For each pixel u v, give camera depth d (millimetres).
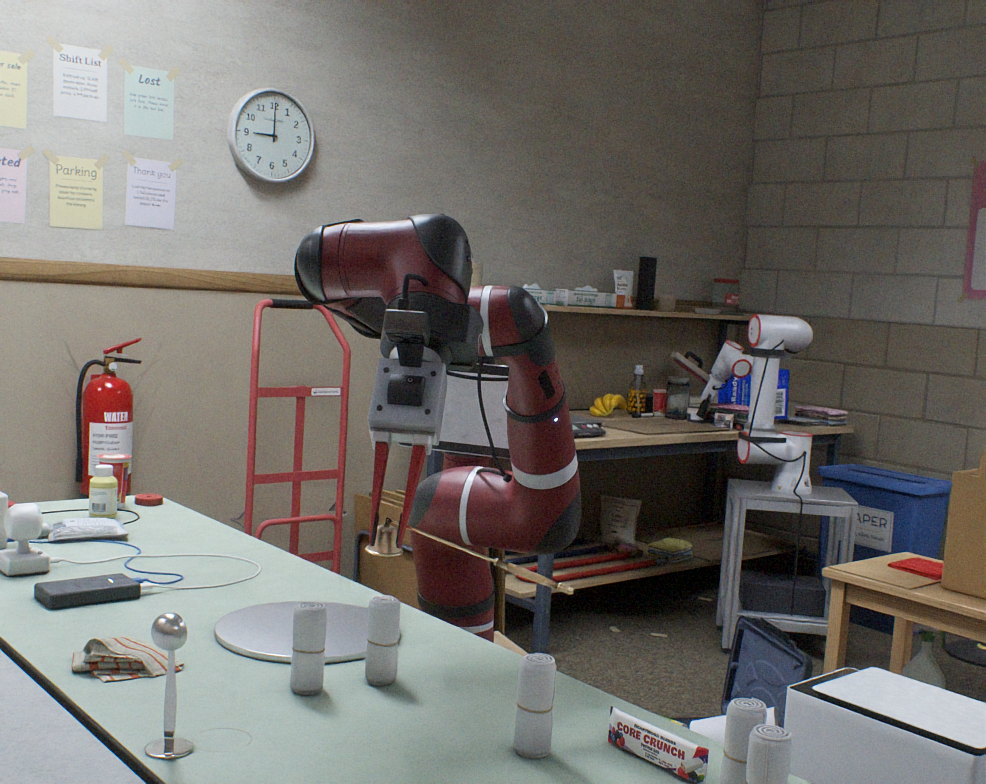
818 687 2408
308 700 1418
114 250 3522
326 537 4159
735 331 5563
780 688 3138
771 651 3213
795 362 5303
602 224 4883
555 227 4708
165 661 1492
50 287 3410
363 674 1524
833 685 2427
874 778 2295
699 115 5202
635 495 5232
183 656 1547
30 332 3388
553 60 4591
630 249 5014
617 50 4816
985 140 4593
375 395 1167
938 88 4743
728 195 5404
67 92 3372
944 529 4757
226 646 1588
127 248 3548
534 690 1276
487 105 4400
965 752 2154
